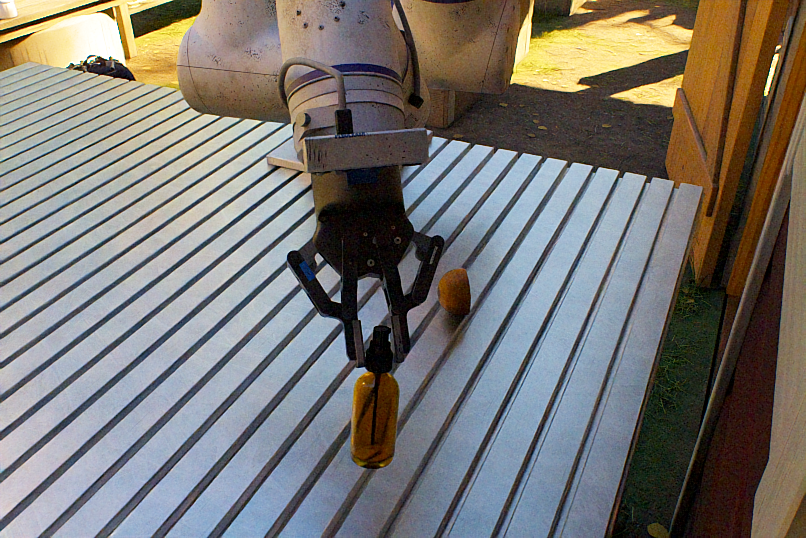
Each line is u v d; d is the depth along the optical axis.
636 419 0.743
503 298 0.917
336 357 0.824
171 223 1.075
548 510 0.651
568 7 4.981
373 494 0.666
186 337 0.855
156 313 0.905
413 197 1.139
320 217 0.602
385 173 0.594
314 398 0.770
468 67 1.066
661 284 0.941
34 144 1.310
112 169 1.225
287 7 0.611
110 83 1.572
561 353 0.829
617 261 1.008
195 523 0.641
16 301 0.925
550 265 0.978
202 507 0.655
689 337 2.125
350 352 0.589
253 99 0.751
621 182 1.179
